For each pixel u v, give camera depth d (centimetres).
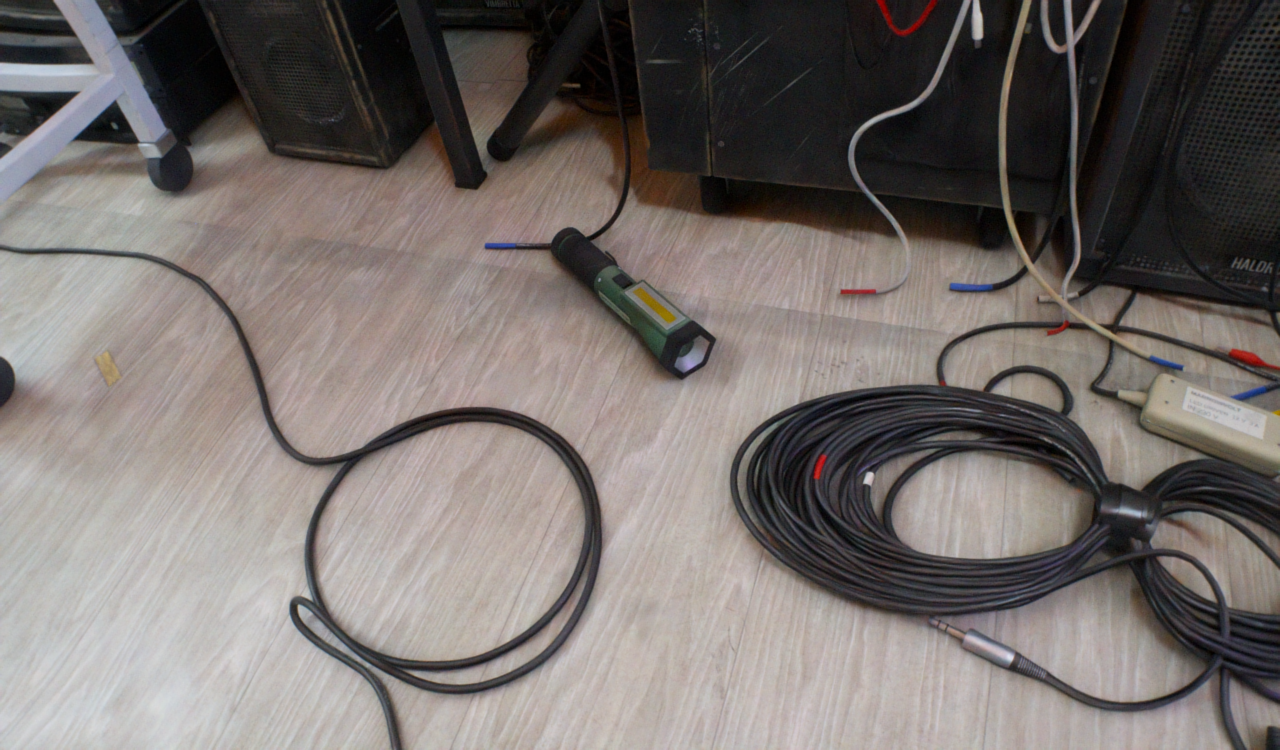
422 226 106.2
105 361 96.2
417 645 69.0
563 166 111.5
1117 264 84.6
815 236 97.0
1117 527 64.5
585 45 94.1
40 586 76.2
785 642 65.9
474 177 109.0
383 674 67.6
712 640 66.6
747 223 99.8
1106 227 84.3
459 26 142.1
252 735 65.0
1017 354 82.4
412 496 78.9
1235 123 69.0
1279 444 67.9
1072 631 63.7
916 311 87.6
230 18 105.0
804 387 82.5
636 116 117.6
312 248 105.6
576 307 93.5
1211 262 83.0
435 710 65.2
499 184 110.4
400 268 101.1
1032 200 80.5
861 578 66.1
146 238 111.8
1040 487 72.4
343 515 78.3
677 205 103.5
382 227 106.9
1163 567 63.2
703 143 87.8
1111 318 84.1
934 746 59.5
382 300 97.7
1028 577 63.8
